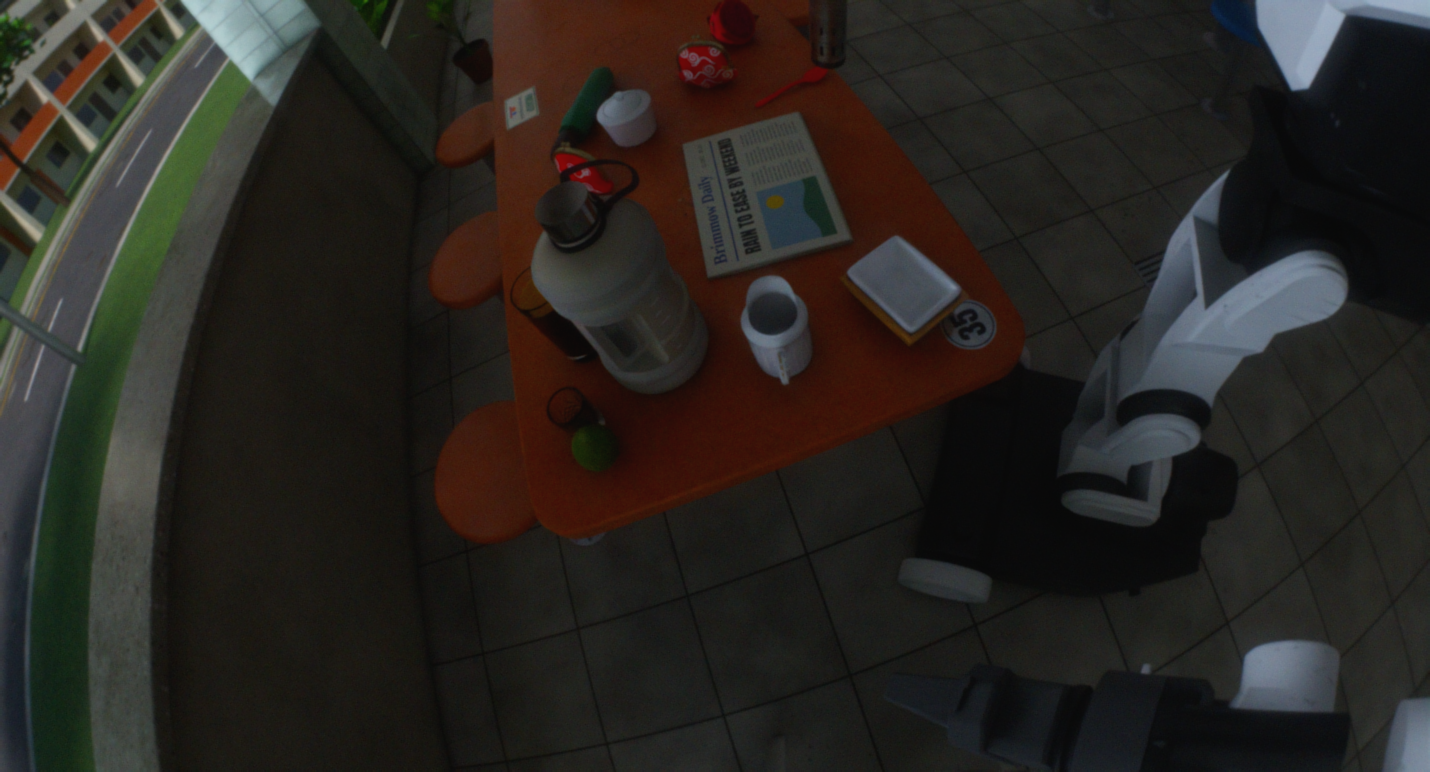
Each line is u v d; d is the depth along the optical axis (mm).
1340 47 168
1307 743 136
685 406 707
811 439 651
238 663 820
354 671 1129
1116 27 1843
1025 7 2001
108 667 602
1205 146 1497
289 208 1450
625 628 1348
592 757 1222
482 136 1638
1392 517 856
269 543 1040
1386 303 300
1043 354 1373
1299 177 276
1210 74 1626
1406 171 178
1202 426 604
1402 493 863
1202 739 179
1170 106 1604
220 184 1213
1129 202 1487
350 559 1290
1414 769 87
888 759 1076
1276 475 1051
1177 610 1021
